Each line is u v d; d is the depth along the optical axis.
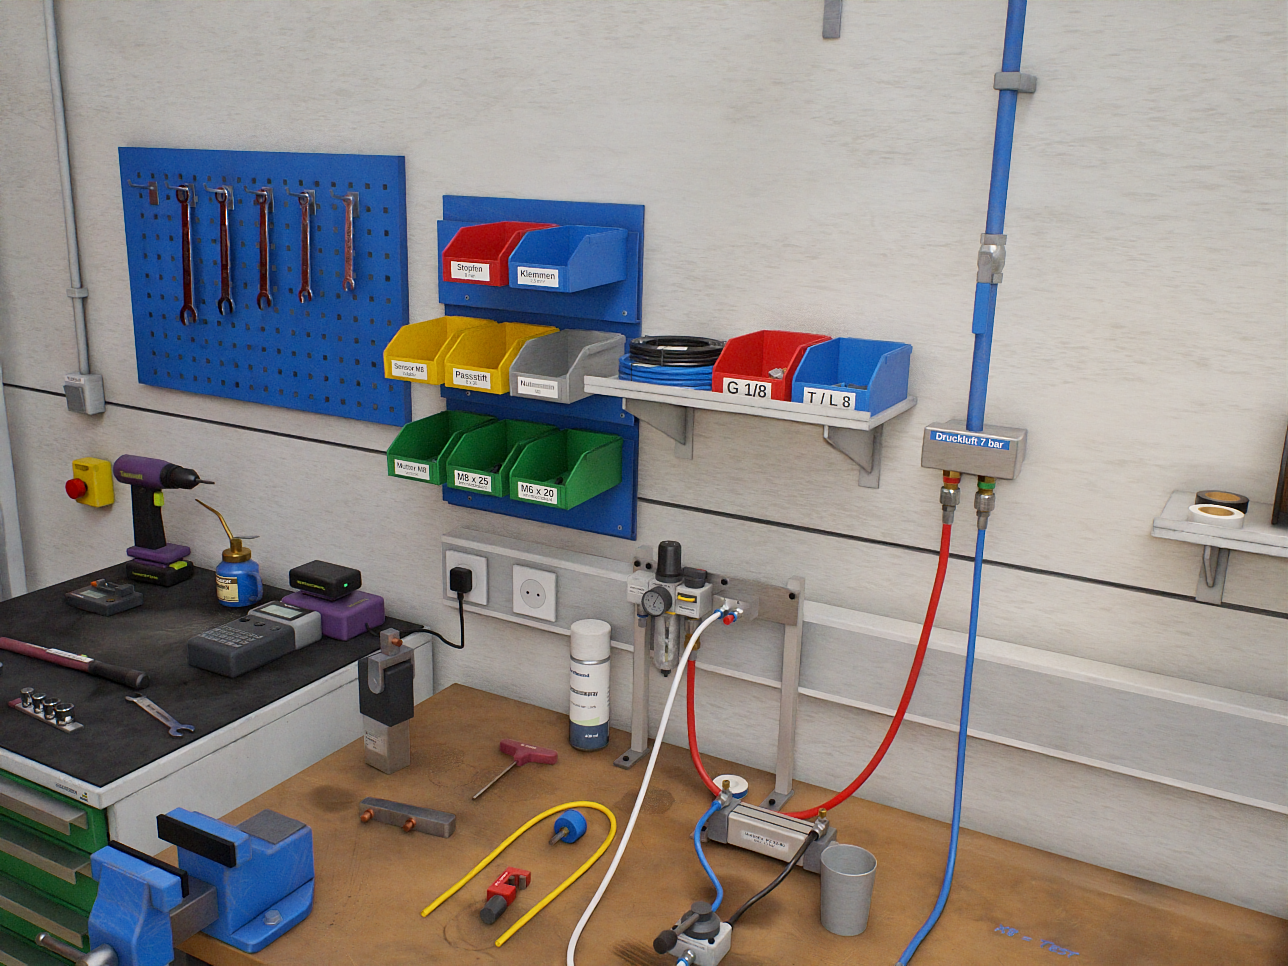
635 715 1.954
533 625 2.058
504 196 1.957
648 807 1.815
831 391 1.556
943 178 1.610
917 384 1.691
